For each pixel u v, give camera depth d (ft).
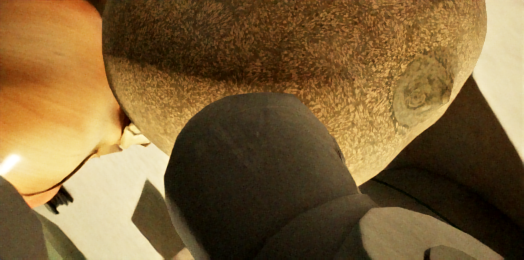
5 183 0.171
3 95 0.814
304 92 0.354
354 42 0.358
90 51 0.864
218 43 0.364
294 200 0.246
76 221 2.254
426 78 0.376
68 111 0.843
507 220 0.558
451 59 0.382
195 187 0.267
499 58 0.465
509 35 0.446
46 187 0.890
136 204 1.492
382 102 0.367
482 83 0.491
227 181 0.259
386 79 0.366
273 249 0.240
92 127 0.872
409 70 0.371
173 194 0.276
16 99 0.817
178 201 0.274
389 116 0.372
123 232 1.793
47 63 0.828
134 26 0.395
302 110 0.282
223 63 0.361
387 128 0.373
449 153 0.570
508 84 0.473
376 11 0.360
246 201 0.252
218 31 0.365
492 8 0.442
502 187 0.548
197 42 0.368
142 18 0.392
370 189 0.575
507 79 0.471
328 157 0.259
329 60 0.355
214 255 0.257
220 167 0.263
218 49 0.363
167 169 0.283
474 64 0.400
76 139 0.860
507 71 0.467
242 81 0.358
